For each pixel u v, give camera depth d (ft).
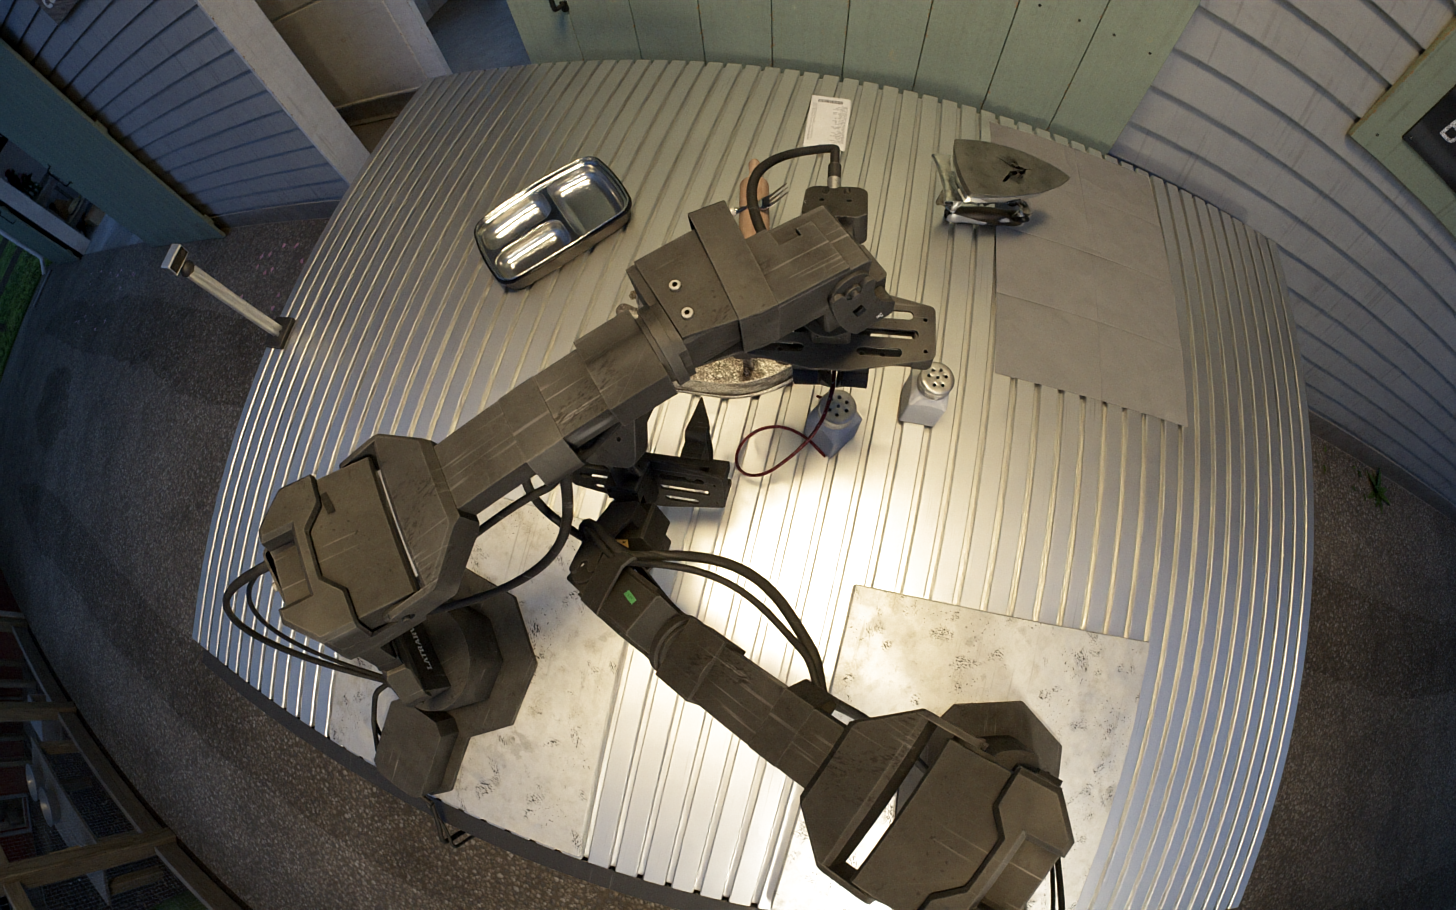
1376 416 4.044
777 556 2.202
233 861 4.254
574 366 0.918
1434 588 4.523
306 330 2.471
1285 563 2.071
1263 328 2.341
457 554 0.900
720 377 2.145
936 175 2.527
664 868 1.919
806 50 2.897
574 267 2.451
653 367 0.899
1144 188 2.531
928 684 1.996
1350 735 4.249
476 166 2.641
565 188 2.545
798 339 1.308
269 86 3.289
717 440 2.263
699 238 0.917
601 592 1.219
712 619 2.121
